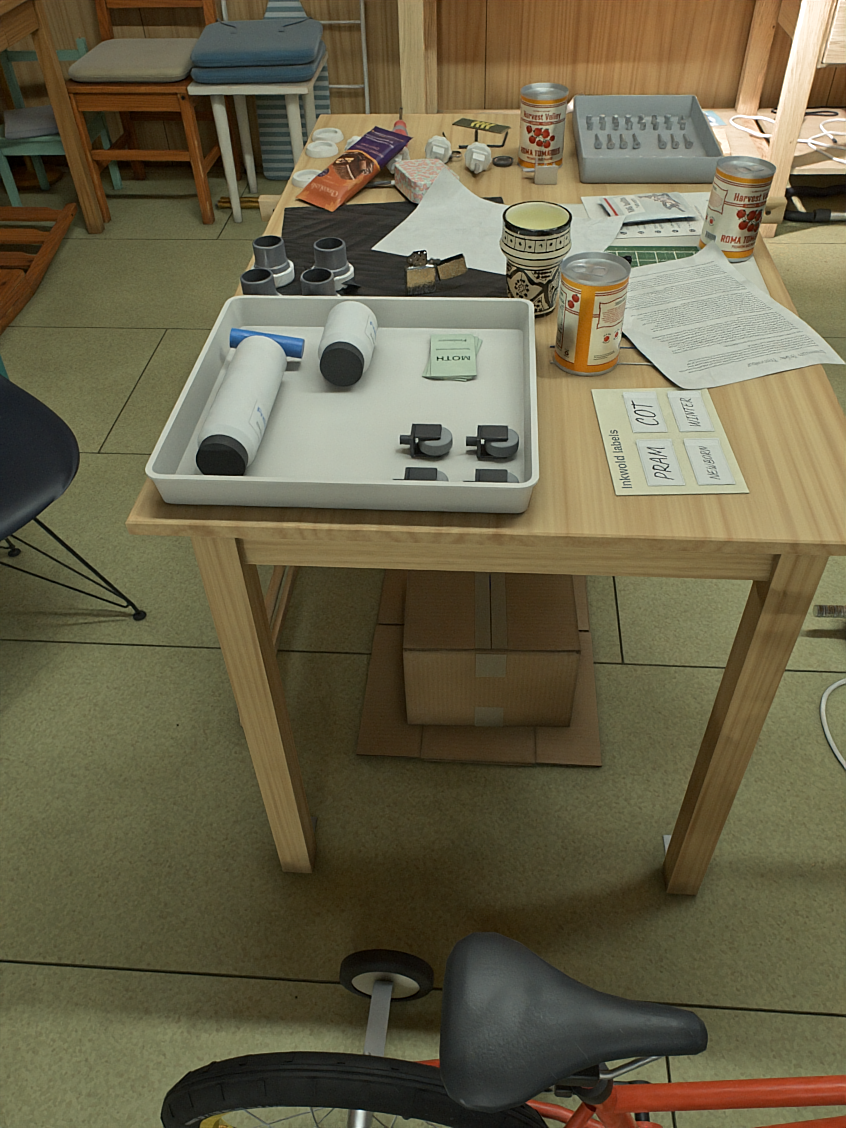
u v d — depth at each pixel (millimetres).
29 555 1906
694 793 1171
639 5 3043
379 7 3103
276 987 1247
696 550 806
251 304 1064
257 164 3502
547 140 1392
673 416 929
